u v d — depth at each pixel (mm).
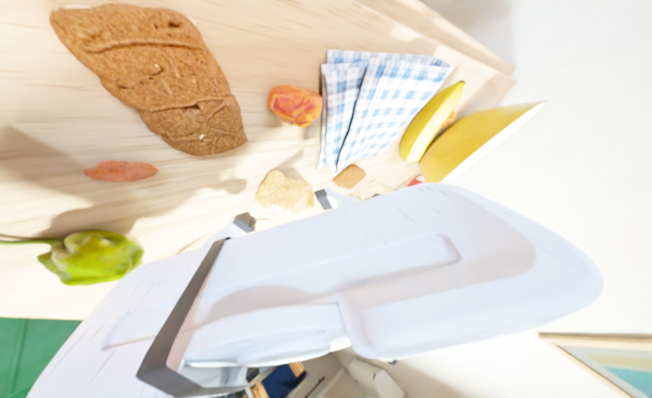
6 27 53
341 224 86
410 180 560
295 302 62
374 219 82
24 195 84
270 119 124
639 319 424
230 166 136
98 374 59
